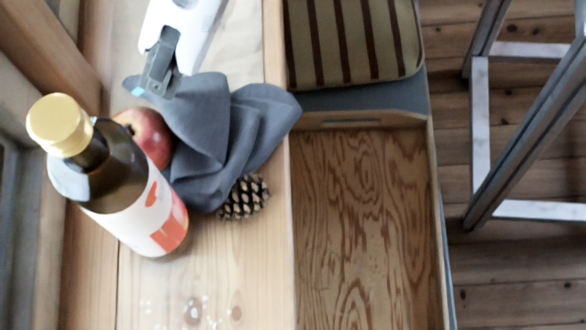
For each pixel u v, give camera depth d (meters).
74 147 0.409
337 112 1.126
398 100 1.203
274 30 0.736
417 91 1.207
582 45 0.817
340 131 1.183
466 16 1.760
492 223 1.579
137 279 0.655
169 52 0.507
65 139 0.396
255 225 0.666
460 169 1.626
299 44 1.202
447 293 1.089
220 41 0.733
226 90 0.677
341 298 1.089
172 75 0.577
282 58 0.726
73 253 0.667
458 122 1.665
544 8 1.755
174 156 0.666
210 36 0.497
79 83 0.652
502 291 1.528
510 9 1.759
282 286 0.645
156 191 0.517
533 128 1.001
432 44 1.739
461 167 1.627
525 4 1.762
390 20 1.208
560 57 1.555
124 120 0.639
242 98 0.702
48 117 0.400
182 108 0.621
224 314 0.639
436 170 1.158
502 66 1.708
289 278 0.648
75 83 0.641
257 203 0.673
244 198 0.637
